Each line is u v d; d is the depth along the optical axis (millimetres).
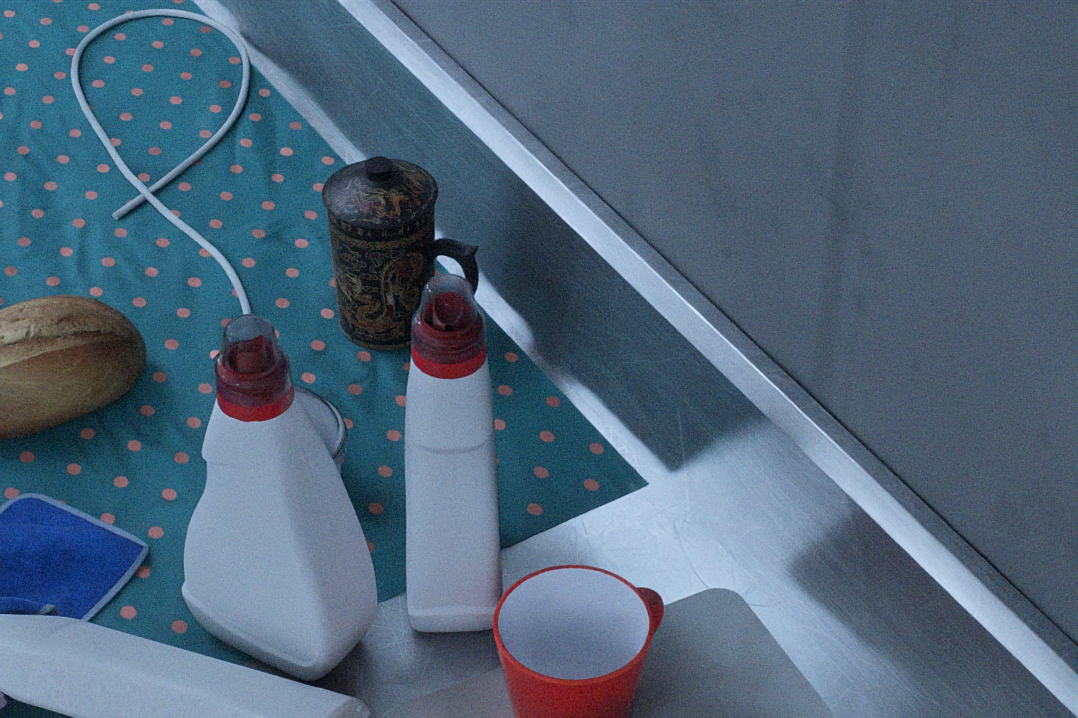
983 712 1369
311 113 1997
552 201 1644
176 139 1966
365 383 1725
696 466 1587
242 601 1477
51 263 1837
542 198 1651
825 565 1475
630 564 1582
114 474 1651
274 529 1416
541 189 1654
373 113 1873
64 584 1557
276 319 1783
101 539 1567
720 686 1493
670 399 1585
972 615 1342
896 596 1410
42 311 1665
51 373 1639
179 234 1865
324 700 1407
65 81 2034
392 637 1532
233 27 2093
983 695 1362
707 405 1540
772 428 1473
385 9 1818
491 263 1771
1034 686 1310
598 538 1602
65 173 1929
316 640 1455
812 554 1485
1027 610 1326
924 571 1371
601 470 1653
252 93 2019
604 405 1683
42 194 1907
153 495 1634
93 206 1894
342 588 1451
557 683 1386
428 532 1462
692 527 1610
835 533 1449
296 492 1402
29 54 2067
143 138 1967
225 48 2074
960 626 1357
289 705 1394
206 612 1508
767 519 1523
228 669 1438
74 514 1616
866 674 1479
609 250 1597
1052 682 1298
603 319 1633
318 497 1419
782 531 1510
